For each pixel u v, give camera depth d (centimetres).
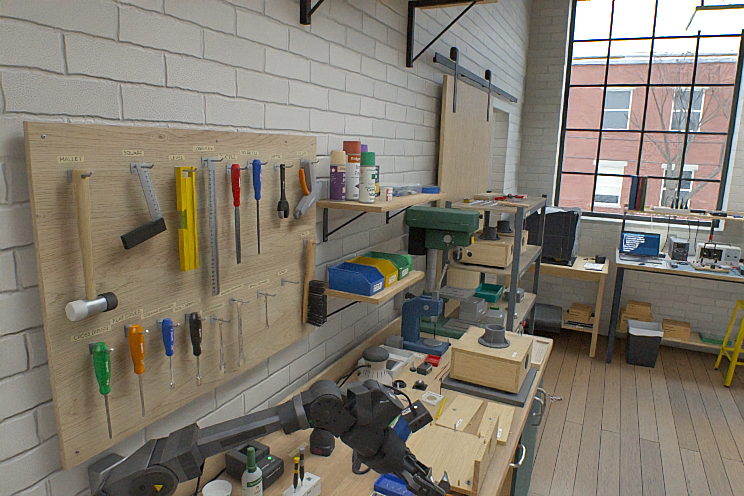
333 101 165.9
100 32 89.6
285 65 140.5
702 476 266.5
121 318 97.5
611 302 474.6
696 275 371.8
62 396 87.7
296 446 140.9
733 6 305.6
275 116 139.2
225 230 121.7
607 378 387.6
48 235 82.4
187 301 113.1
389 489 121.0
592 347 427.7
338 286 164.9
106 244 92.7
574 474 268.6
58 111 84.6
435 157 264.4
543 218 317.1
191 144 108.7
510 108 424.1
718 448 293.2
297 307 154.8
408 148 229.3
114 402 98.0
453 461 131.1
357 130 183.3
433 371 192.1
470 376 175.7
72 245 86.5
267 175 133.9
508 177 449.6
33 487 87.5
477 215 222.1
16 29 76.5
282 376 157.7
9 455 83.1
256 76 130.0
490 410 161.0
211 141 114.0
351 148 162.7
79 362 90.2
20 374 83.7
